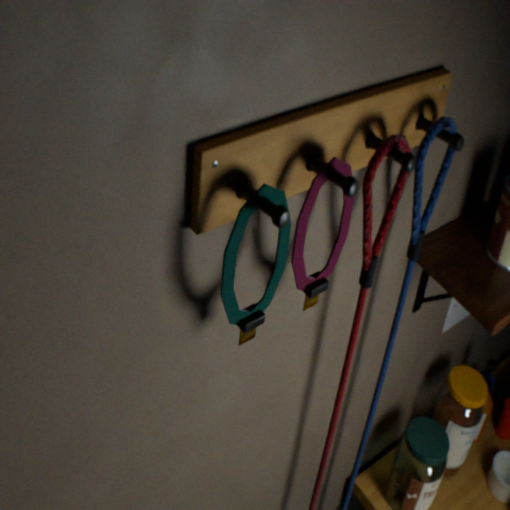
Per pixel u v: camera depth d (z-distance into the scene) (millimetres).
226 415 1026
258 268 893
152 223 752
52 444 844
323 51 759
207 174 734
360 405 1275
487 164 1110
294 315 994
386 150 811
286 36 718
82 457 889
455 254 1065
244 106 738
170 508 1072
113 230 727
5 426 784
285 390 1086
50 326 746
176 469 1025
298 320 1007
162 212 752
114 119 656
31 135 616
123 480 965
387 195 977
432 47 865
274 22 699
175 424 965
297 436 1189
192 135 720
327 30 746
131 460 951
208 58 679
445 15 846
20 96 589
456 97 955
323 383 1147
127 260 760
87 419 857
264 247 878
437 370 1421
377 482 1380
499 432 1439
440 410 1343
